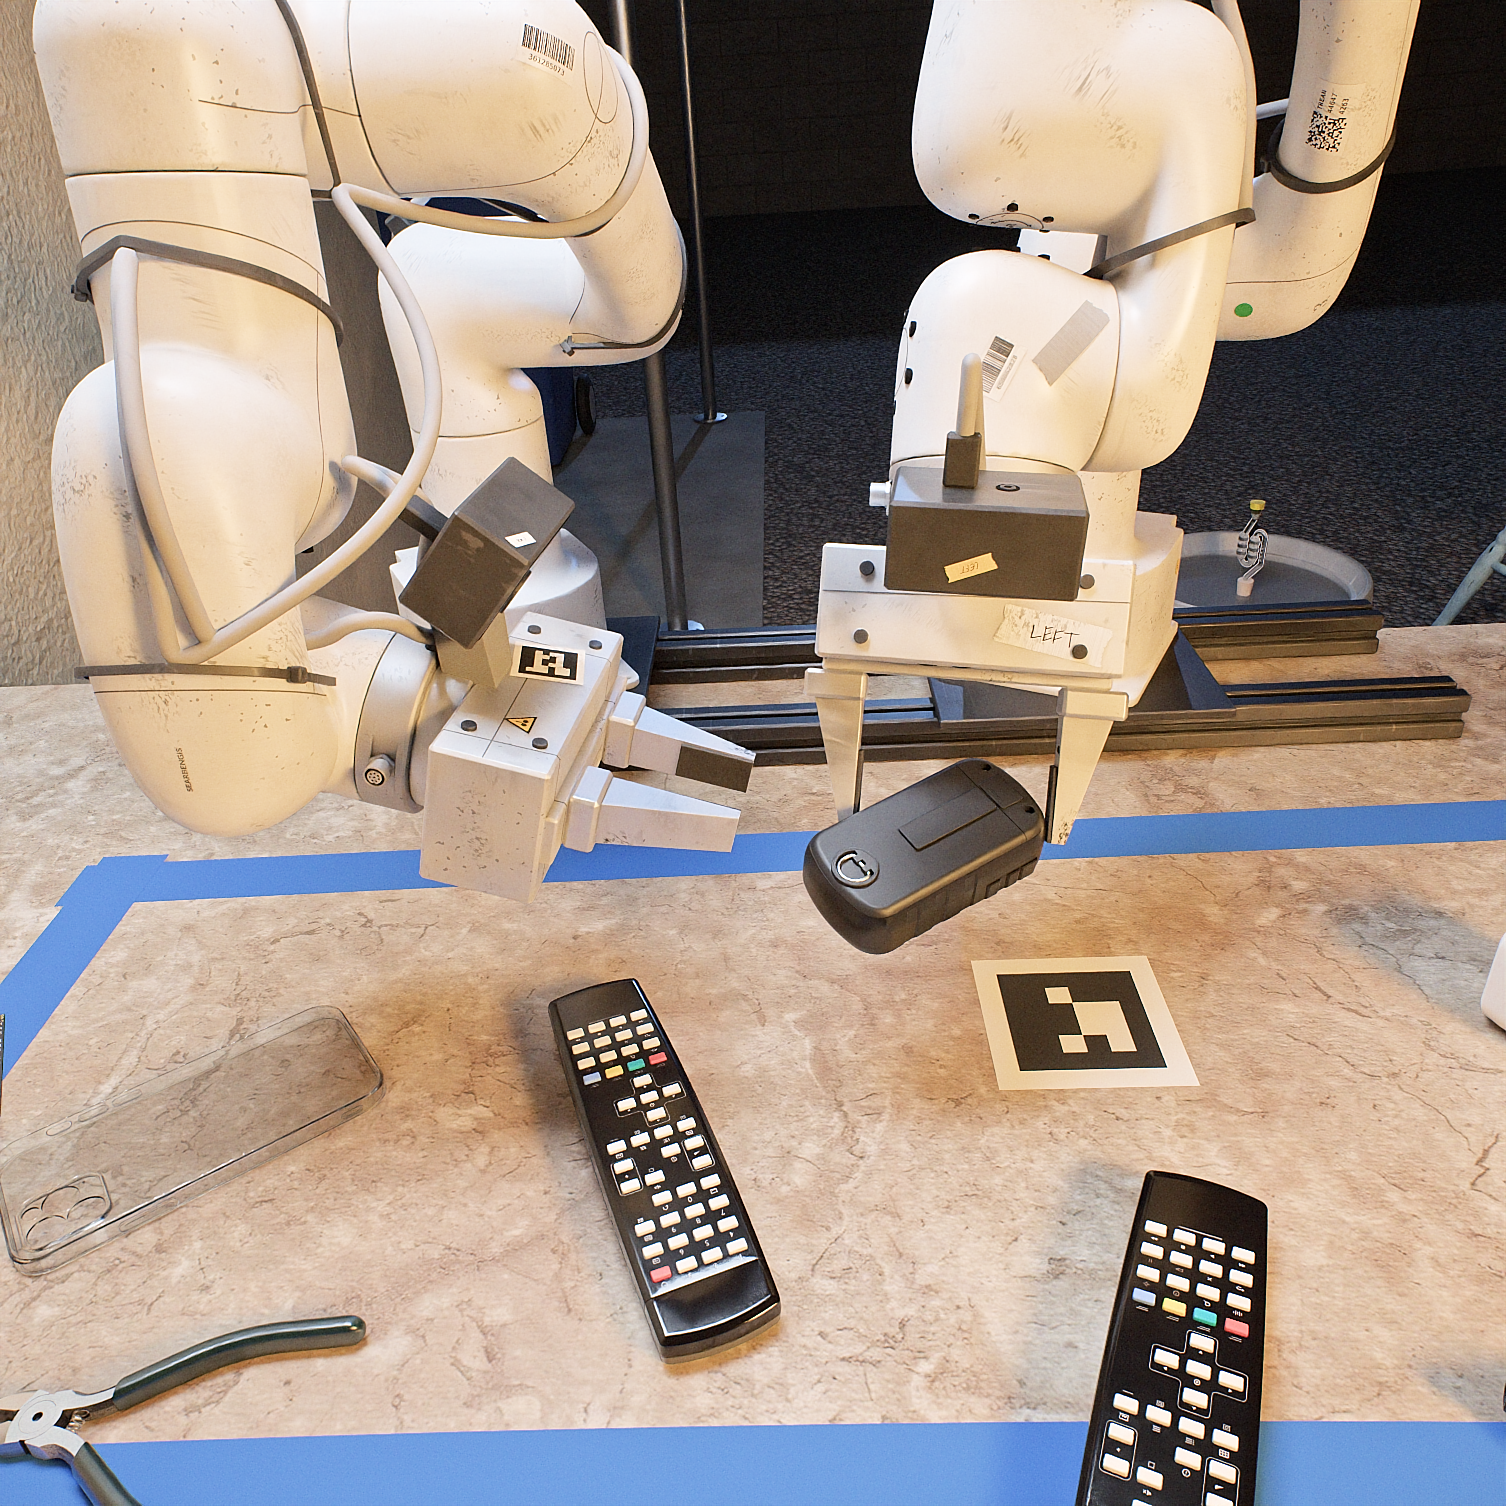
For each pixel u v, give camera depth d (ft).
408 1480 1.323
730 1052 1.844
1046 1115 1.709
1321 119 1.843
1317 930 2.020
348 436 1.555
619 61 1.752
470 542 1.417
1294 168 1.933
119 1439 1.383
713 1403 1.377
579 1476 1.316
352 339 6.989
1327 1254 1.503
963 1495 1.280
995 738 2.528
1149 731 2.521
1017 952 2.008
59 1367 1.463
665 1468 1.319
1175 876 2.163
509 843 1.516
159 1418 1.401
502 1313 1.487
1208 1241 1.438
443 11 1.504
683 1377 1.405
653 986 1.980
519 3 1.513
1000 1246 1.532
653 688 2.890
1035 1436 1.329
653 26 28.198
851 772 1.703
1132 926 2.051
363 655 1.577
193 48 1.301
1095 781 2.442
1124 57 1.470
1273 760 2.477
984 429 1.424
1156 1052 1.800
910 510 1.344
